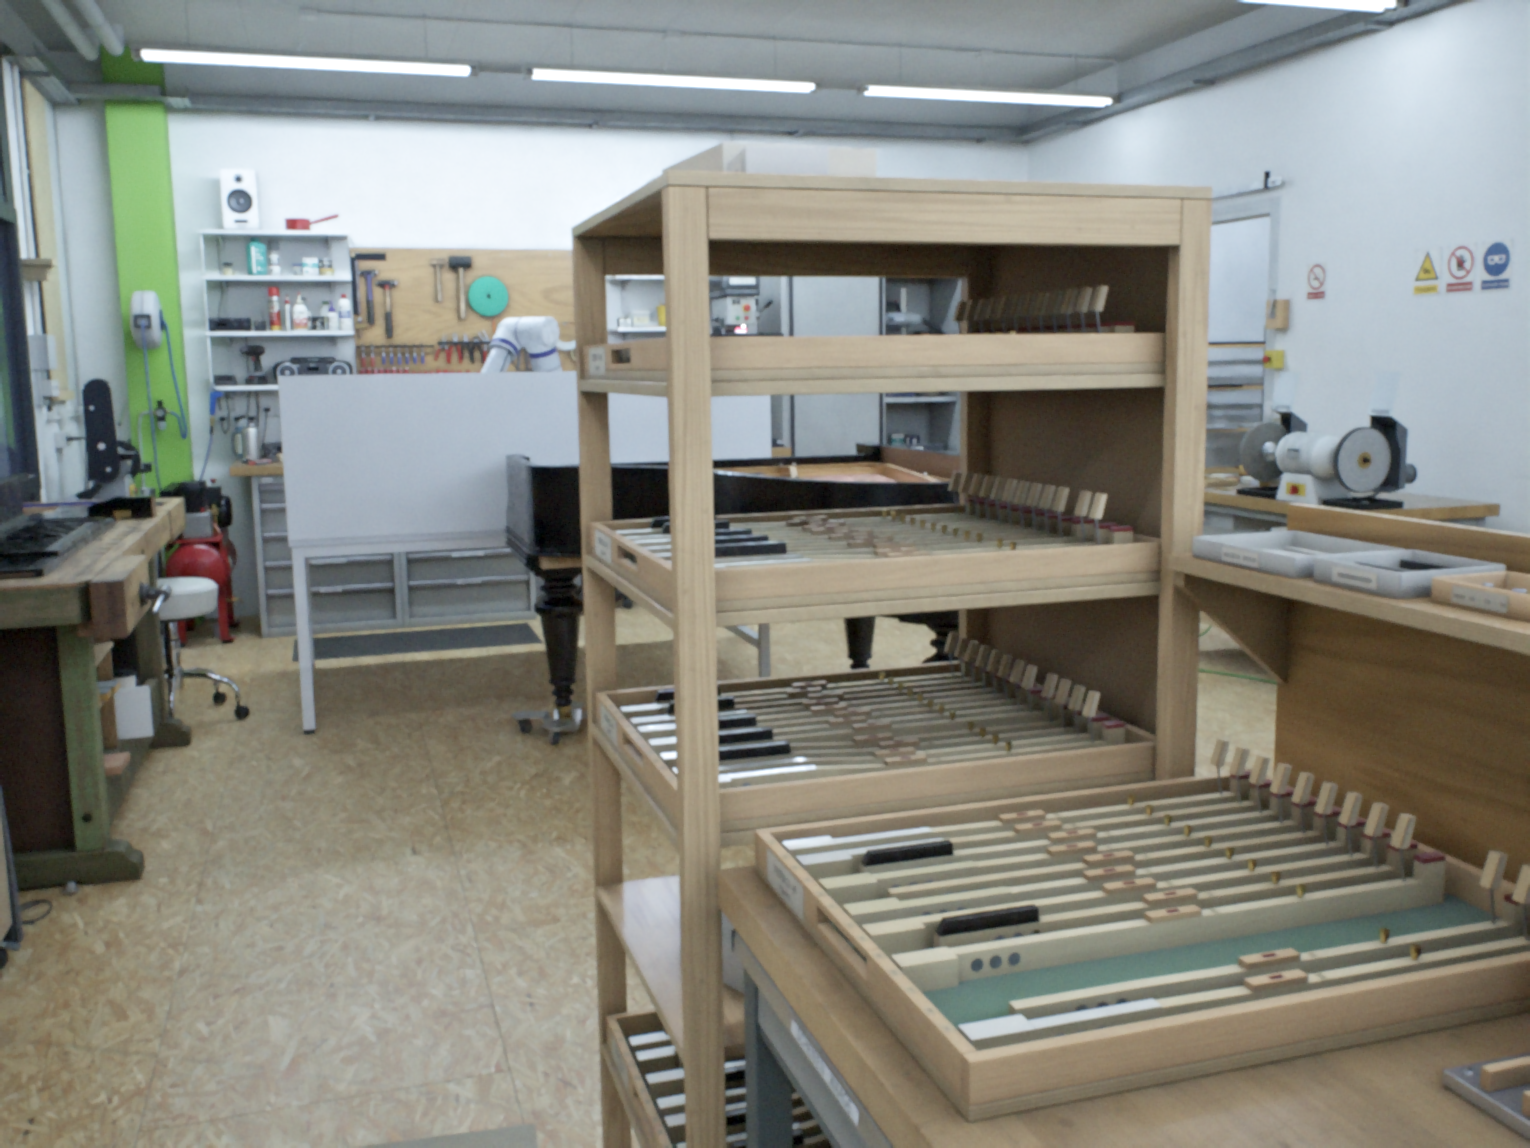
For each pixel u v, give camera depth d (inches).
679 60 299.22
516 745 198.75
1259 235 374.51
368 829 163.37
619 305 323.85
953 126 338.07
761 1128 55.41
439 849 156.22
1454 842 53.47
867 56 298.02
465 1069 107.11
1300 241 254.81
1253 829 55.27
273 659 260.54
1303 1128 36.50
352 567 285.75
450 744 199.79
